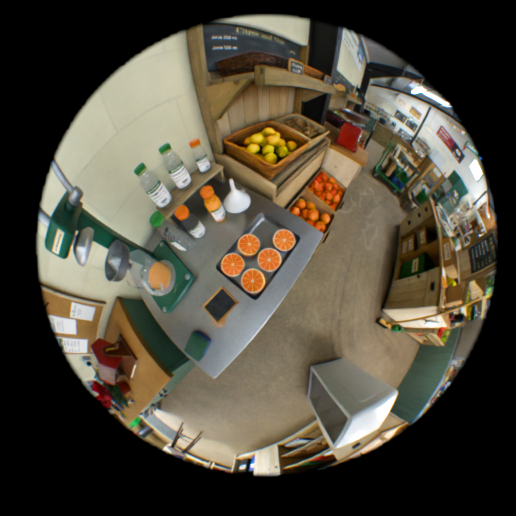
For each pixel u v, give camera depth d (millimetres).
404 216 1677
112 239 202
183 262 434
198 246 458
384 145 3078
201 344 304
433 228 781
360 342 993
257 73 132
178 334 333
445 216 564
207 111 287
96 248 208
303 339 1064
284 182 570
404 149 1929
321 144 710
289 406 704
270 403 735
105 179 160
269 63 130
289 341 1060
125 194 266
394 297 986
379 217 1617
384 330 1005
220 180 562
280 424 542
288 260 411
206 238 470
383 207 1707
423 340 677
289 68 139
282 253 446
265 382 870
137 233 394
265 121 537
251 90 339
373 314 1108
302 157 620
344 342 1018
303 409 664
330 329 1089
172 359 365
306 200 949
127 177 240
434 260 719
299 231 482
